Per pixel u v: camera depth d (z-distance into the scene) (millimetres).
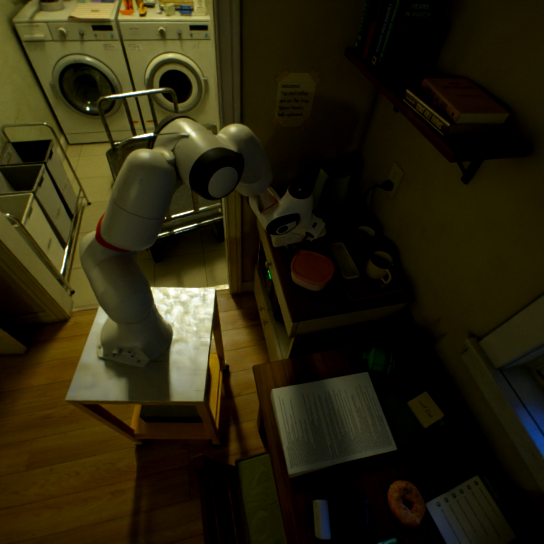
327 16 938
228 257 1724
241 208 1466
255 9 886
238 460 1054
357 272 1136
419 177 1011
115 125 2866
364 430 847
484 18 722
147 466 1411
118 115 2804
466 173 814
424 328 1091
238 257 1718
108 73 2499
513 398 765
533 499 765
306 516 750
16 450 1417
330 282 1126
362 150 1332
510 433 790
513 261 736
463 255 879
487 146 647
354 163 1404
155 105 2808
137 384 883
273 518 959
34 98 2413
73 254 2130
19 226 1478
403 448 843
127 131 2934
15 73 2184
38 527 1258
